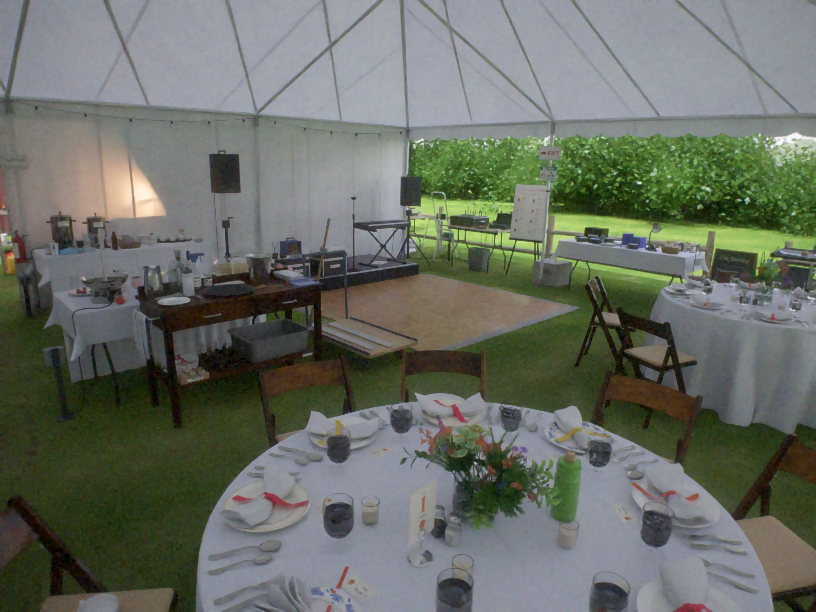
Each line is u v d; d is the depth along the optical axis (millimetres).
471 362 2837
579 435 1902
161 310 3250
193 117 6992
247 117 7524
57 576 1523
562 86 6484
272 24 5444
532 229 8604
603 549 1379
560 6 4872
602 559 1342
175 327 3341
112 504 2686
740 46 4687
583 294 7664
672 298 4250
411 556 1334
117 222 6602
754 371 3636
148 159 6711
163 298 3498
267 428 2438
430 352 2856
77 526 2503
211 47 5611
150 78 5928
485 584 1255
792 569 1695
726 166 17906
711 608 1171
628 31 4954
